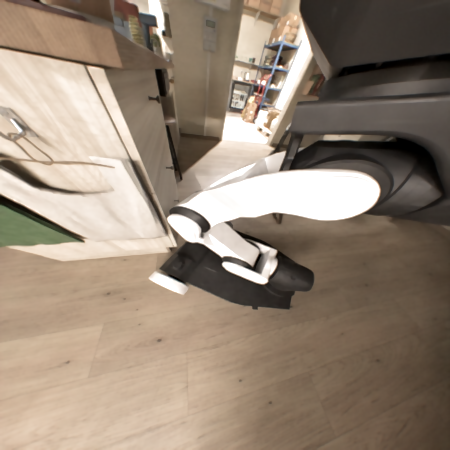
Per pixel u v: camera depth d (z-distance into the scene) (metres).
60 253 0.634
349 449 0.468
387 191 0.147
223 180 0.349
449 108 0.094
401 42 0.074
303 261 0.967
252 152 2.345
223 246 0.507
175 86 1.884
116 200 0.343
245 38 3.722
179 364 0.543
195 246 0.724
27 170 0.263
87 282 0.686
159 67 0.443
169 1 1.263
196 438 0.439
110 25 0.211
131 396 0.475
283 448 0.450
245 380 0.540
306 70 1.818
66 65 0.159
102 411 0.447
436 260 1.182
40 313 0.583
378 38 0.075
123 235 0.507
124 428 0.432
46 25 0.136
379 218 1.508
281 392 0.533
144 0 3.033
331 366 0.607
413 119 0.103
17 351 0.504
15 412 0.423
